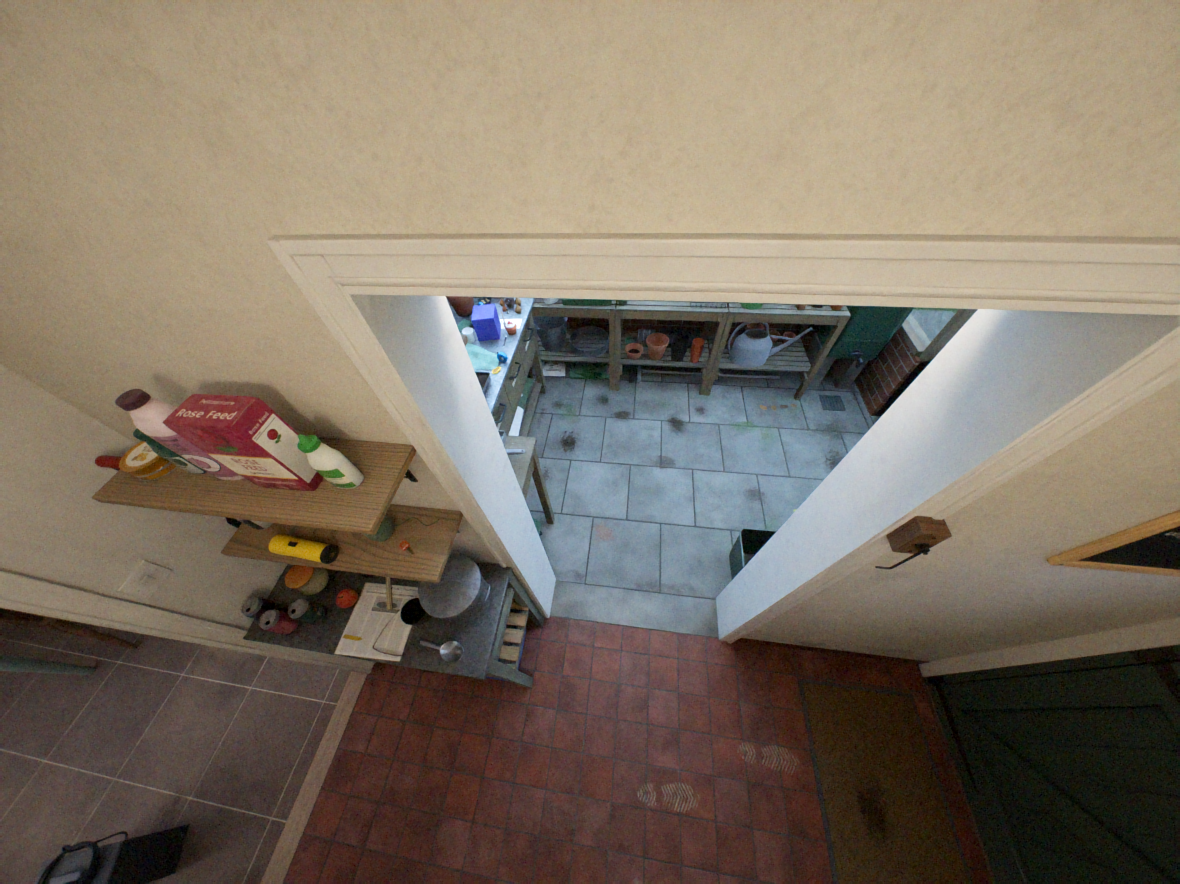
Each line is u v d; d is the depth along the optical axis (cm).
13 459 77.4
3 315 62.4
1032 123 28.0
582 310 257.0
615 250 38.4
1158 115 26.6
